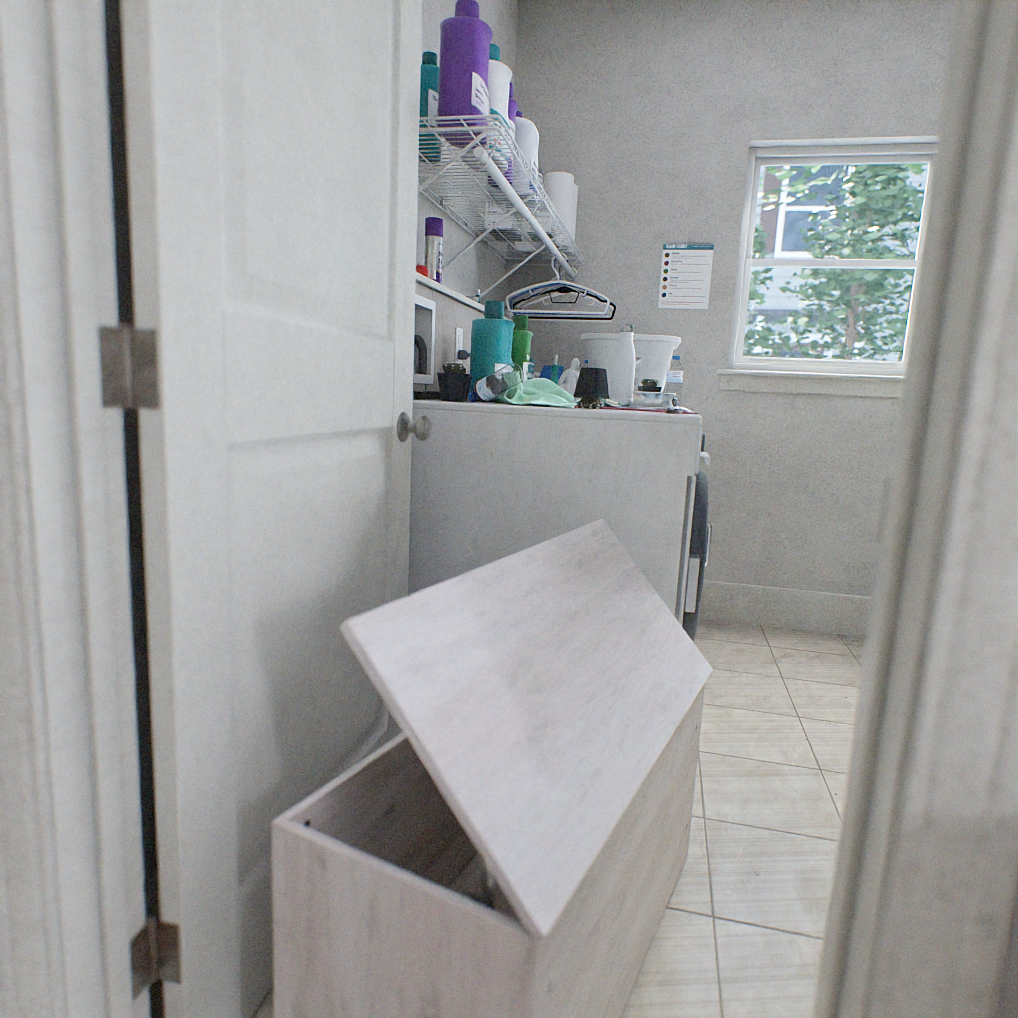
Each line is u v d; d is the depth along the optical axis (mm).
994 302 471
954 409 496
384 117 1299
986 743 512
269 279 977
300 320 1071
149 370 785
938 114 2742
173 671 844
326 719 1272
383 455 1443
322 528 1194
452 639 914
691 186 2980
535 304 3203
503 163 1872
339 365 1201
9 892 758
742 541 3164
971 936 535
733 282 3003
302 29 1005
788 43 2818
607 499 1652
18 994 780
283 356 1024
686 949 1292
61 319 702
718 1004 1177
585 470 1652
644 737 1107
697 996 1191
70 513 732
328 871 876
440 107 1601
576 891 844
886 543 581
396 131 1358
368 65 1218
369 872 842
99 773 789
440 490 1741
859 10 2747
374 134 1264
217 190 848
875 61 2761
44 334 684
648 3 2908
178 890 895
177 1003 926
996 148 466
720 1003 1182
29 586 698
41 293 677
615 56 2967
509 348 2041
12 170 637
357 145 1202
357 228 1229
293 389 1059
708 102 2916
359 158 1214
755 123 2889
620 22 2942
